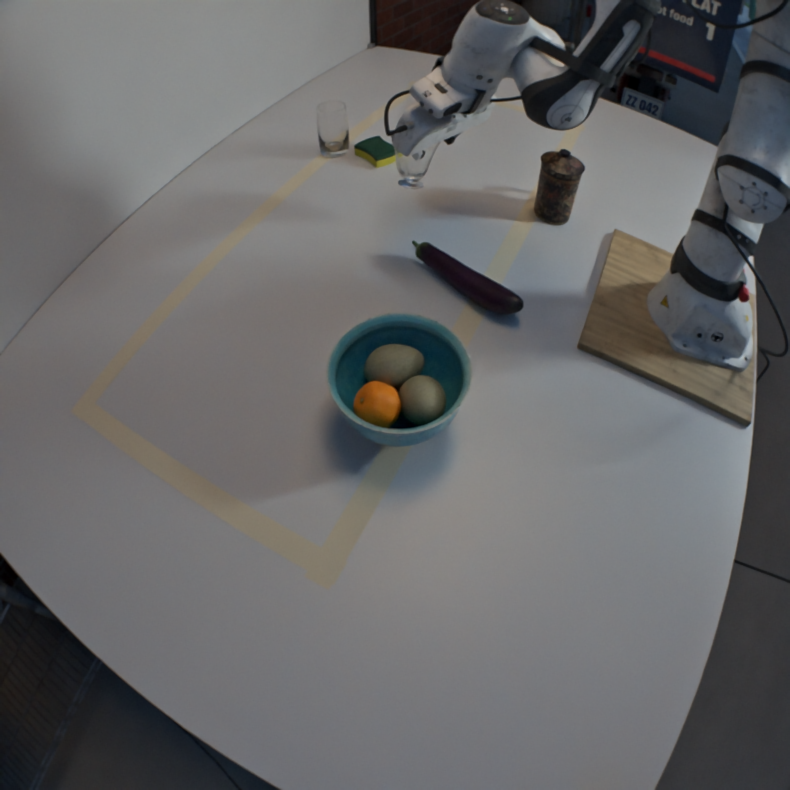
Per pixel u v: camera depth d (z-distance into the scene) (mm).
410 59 1444
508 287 854
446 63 628
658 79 1657
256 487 663
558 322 812
